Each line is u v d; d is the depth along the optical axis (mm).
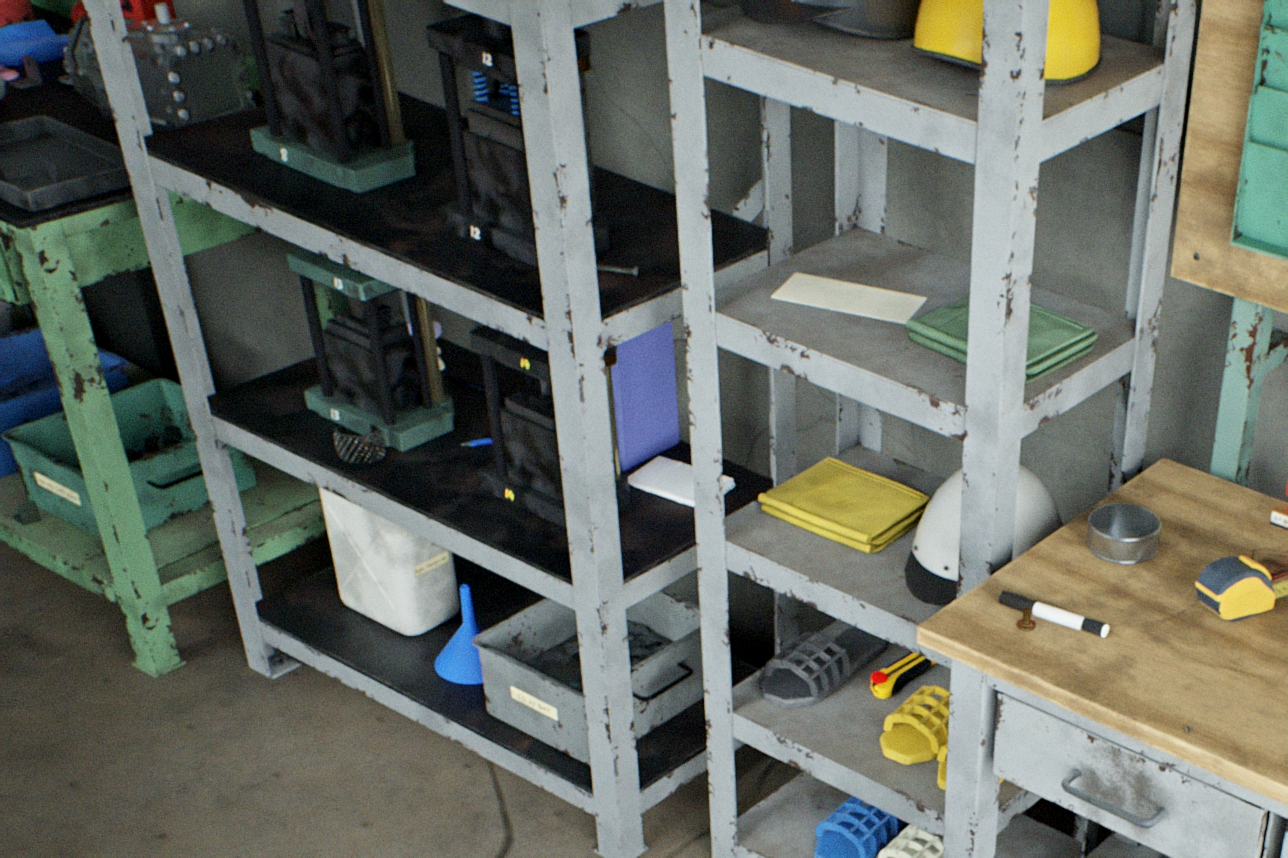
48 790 3243
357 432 3192
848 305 2594
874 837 3060
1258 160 2357
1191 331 2730
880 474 2936
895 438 3152
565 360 2643
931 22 2254
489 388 2960
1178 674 2263
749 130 3027
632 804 3117
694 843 3218
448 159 3030
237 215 2919
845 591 2673
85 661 3528
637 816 3140
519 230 2763
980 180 2208
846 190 2754
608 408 2990
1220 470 2662
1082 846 3081
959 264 2719
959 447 3081
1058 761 2330
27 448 3508
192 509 3629
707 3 2961
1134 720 2187
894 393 2441
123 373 3789
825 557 2740
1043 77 2155
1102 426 2897
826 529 2774
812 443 3267
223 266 3999
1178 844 2280
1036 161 2206
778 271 2668
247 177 2920
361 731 3411
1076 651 2291
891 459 2974
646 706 3213
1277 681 2261
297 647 3425
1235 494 2605
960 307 2551
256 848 3155
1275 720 2199
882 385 2446
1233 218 2451
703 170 2444
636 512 3049
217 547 3551
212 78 3234
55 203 3033
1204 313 2704
